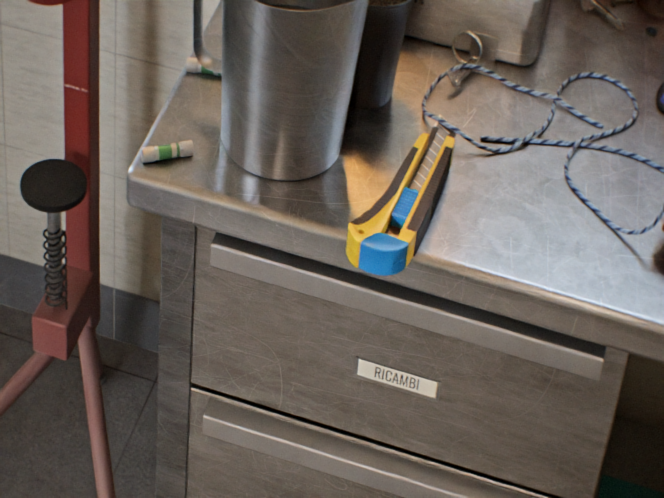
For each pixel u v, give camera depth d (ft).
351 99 5.345
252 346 5.381
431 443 5.367
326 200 5.012
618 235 5.005
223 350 5.432
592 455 5.177
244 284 5.245
